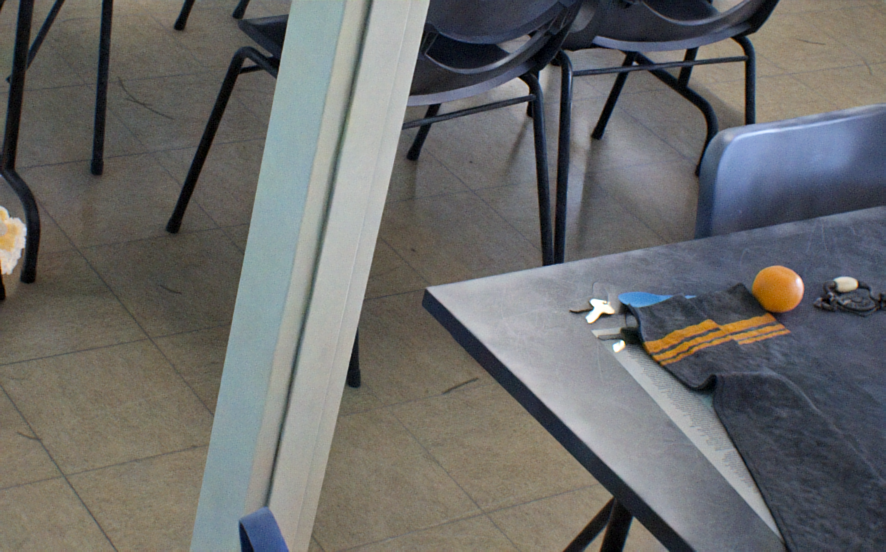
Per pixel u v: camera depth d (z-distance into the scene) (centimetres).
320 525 308.8
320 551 303.4
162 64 439.1
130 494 306.8
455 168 421.8
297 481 194.6
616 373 223.9
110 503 304.0
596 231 409.1
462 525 315.5
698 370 226.6
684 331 232.3
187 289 360.9
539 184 368.3
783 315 242.4
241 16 466.7
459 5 326.3
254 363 188.2
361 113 174.4
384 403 341.0
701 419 218.8
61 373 331.1
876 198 285.3
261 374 187.3
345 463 324.0
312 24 172.5
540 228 370.9
